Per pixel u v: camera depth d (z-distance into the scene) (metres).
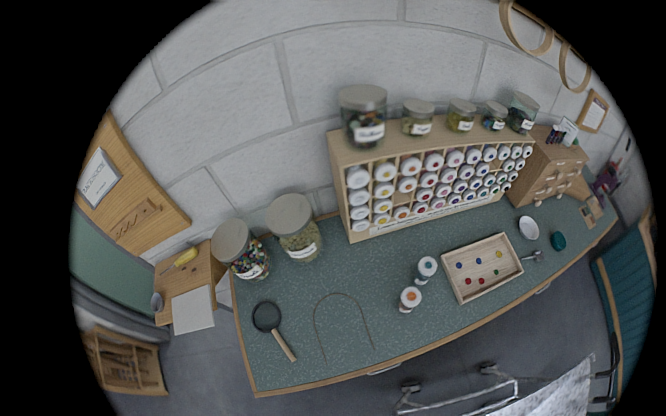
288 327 0.556
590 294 1.403
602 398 0.290
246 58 0.222
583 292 1.420
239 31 0.167
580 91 0.287
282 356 0.525
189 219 0.472
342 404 1.219
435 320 0.558
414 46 0.284
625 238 0.932
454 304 0.573
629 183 1.339
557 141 0.465
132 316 0.933
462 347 1.343
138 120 0.187
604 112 0.406
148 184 0.304
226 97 0.272
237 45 0.191
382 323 0.559
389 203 0.507
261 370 0.508
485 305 0.567
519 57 0.288
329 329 0.555
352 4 0.182
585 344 1.215
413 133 0.389
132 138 0.206
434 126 0.431
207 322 0.472
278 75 0.279
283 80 0.294
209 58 0.185
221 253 0.453
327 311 0.573
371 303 0.580
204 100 0.252
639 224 0.691
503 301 0.569
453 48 0.289
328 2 0.170
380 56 0.298
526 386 1.171
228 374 1.267
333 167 0.476
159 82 0.159
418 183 0.499
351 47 0.269
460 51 0.296
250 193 0.505
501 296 0.575
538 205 0.652
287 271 0.617
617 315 1.069
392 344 0.538
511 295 0.574
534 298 1.444
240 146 0.382
